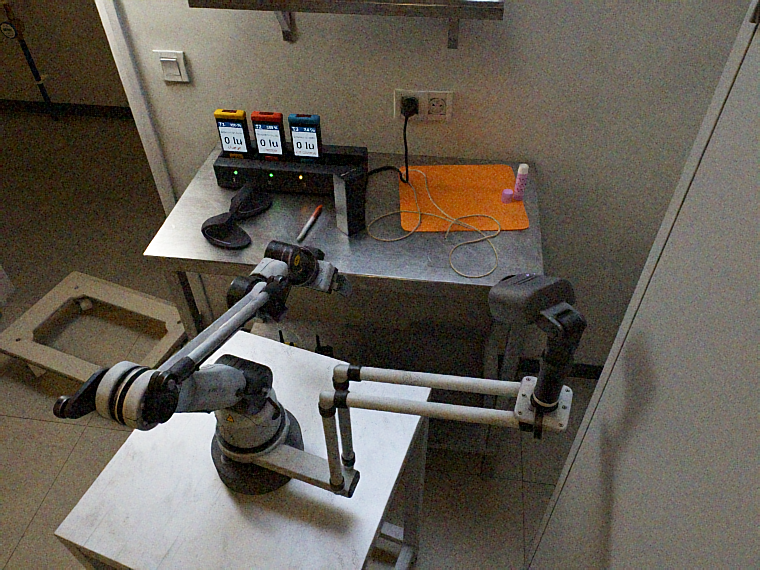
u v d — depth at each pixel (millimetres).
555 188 1646
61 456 1970
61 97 3612
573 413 2070
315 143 1441
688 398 460
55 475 1921
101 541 950
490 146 1585
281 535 954
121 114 3625
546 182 1637
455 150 1609
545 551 942
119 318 2424
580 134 1524
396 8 1083
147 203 3001
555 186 1642
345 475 934
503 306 623
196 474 1033
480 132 1561
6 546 1756
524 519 1799
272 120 1415
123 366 667
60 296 2309
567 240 1764
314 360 1214
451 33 1377
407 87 1504
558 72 1422
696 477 434
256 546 942
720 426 404
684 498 451
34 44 3392
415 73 1475
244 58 1512
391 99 1532
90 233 2829
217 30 1472
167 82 1591
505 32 1376
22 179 3171
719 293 424
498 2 1051
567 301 608
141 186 3111
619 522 596
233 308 816
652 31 1329
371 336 2075
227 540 949
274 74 1531
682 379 475
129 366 669
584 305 1937
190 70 1557
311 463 949
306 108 1586
